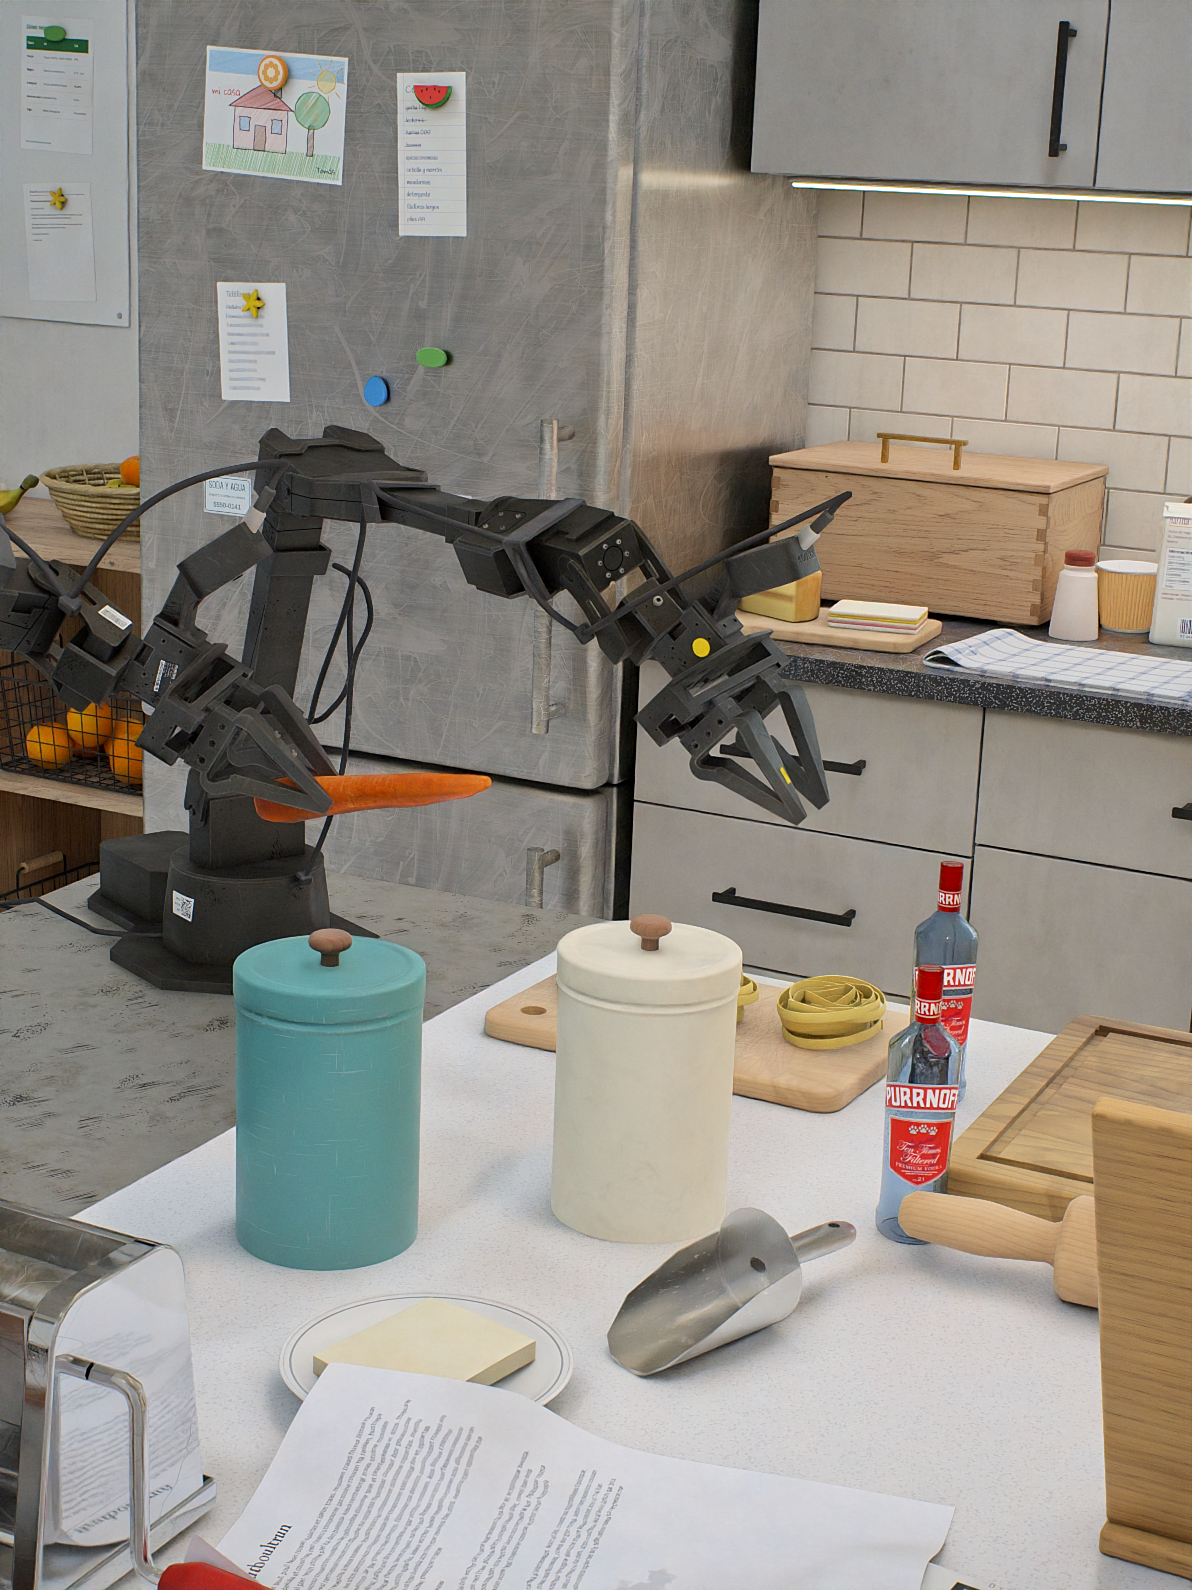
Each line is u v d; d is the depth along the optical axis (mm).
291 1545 1044
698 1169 1346
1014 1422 1171
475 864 3149
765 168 3122
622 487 3014
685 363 3098
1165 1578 1047
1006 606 3154
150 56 3123
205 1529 1055
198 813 1945
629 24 2833
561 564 1580
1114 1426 1030
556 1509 1080
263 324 3127
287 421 3142
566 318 2927
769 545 1524
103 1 3934
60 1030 1828
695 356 3121
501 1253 1328
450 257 2983
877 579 3229
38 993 1904
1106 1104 937
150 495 3267
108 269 4038
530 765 3080
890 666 2896
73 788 3852
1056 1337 1258
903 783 2929
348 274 3054
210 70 3085
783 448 3415
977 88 2975
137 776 3841
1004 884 2896
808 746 1578
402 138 2979
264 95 3056
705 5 2998
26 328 4151
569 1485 1097
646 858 3114
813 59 3063
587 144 2868
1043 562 3119
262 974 1288
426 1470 1091
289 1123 1281
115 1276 973
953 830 2912
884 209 3410
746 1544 1059
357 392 3084
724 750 2987
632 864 3125
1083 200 3280
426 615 3105
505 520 1628
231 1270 1296
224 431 3190
